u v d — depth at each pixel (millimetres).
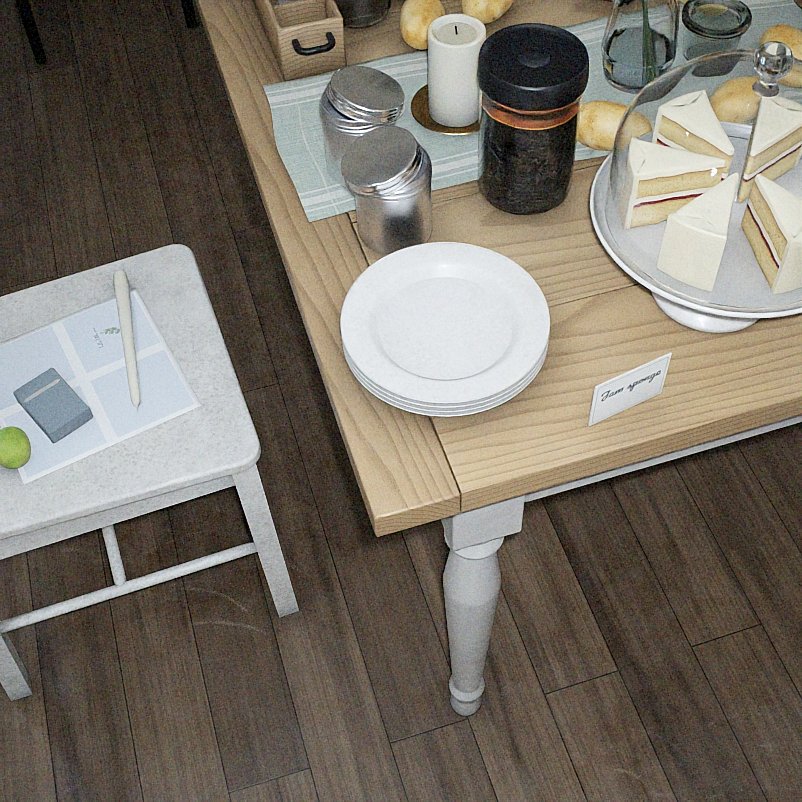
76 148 2472
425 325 1095
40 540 1398
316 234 1217
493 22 1450
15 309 1562
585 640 1715
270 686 1685
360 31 1447
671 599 1752
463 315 1101
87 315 1550
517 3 1475
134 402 1440
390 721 1646
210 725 1650
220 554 1591
